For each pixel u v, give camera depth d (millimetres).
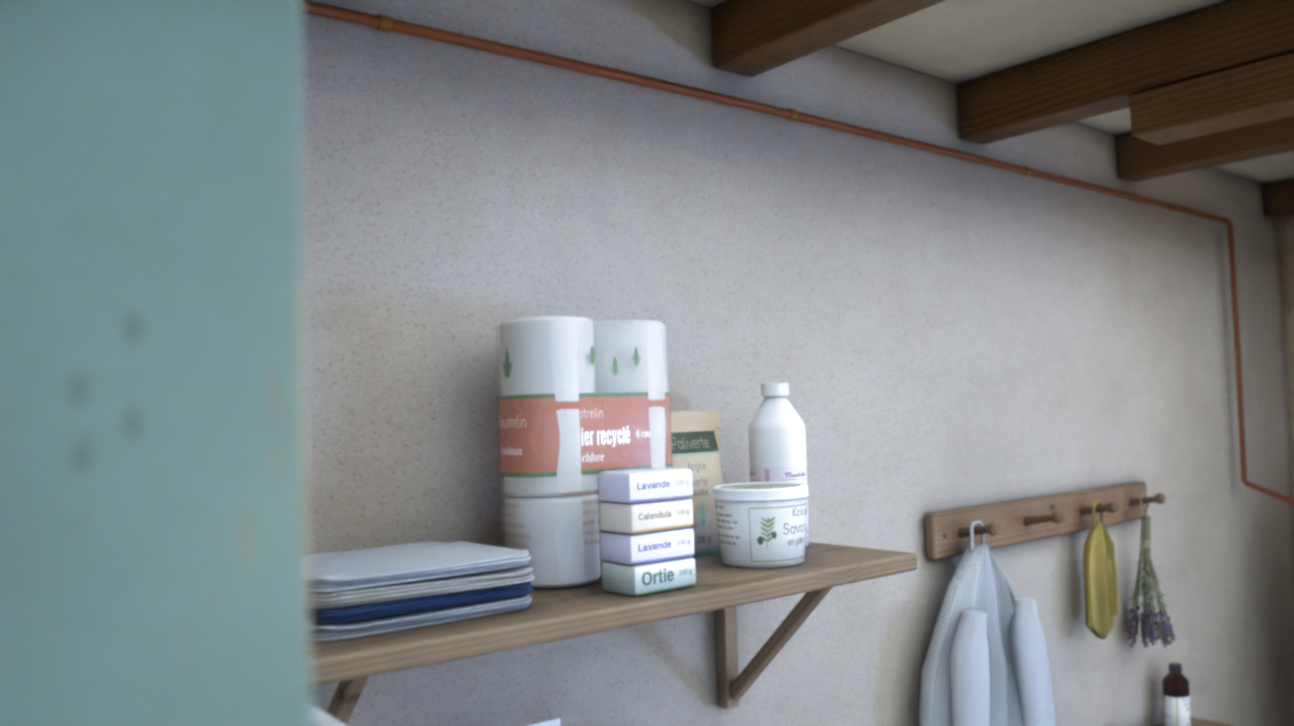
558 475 1093
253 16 271
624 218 1361
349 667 806
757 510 1183
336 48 1120
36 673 231
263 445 267
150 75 254
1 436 229
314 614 859
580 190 1318
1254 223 2737
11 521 230
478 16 1235
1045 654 1756
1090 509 2000
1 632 227
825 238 1612
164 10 256
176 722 249
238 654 260
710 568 1200
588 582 1109
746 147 1512
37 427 234
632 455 1153
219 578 258
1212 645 2431
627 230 1363
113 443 244
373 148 1142
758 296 1511
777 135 1555
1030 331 1976
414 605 903
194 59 261
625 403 1150
